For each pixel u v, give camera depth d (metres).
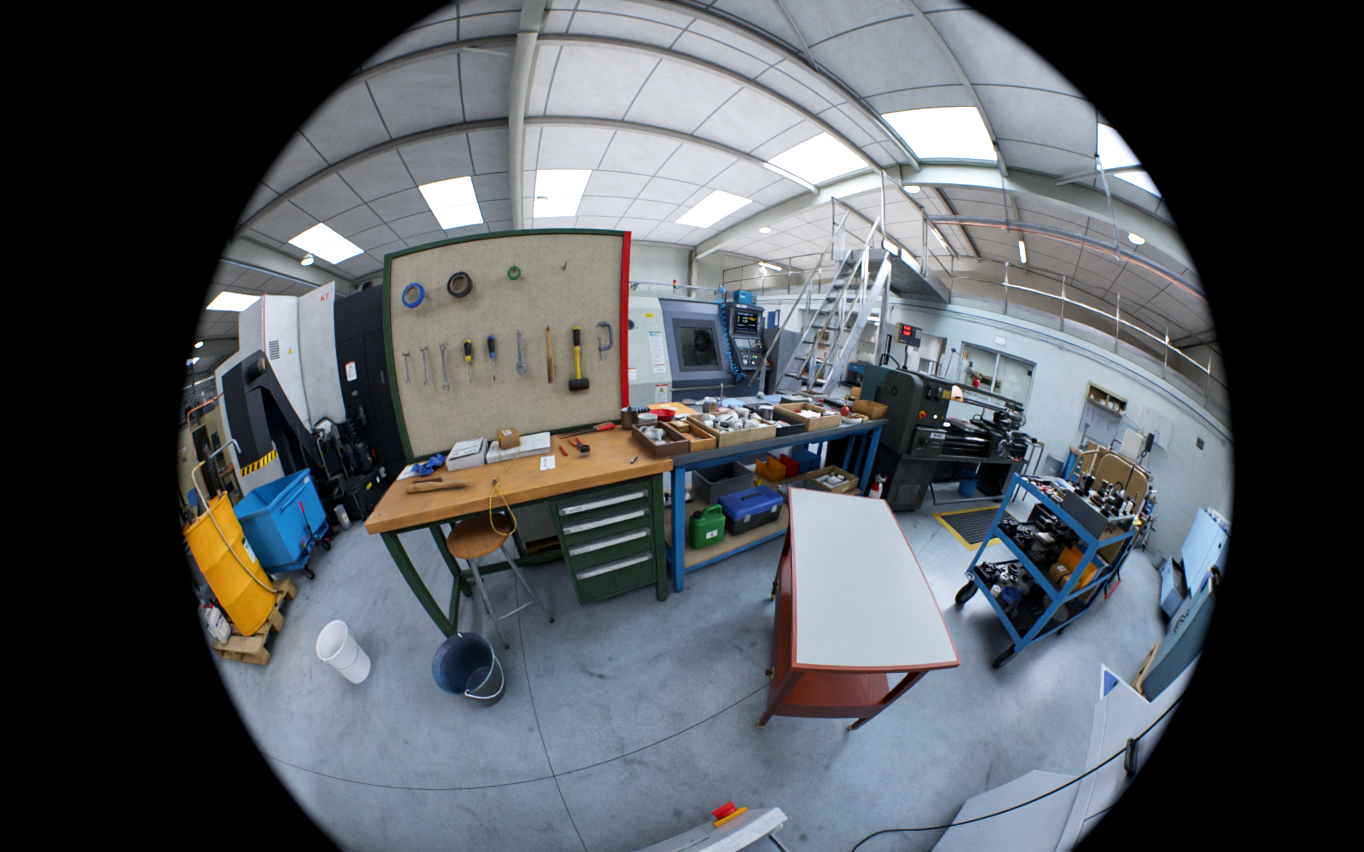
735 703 1.013
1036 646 0.872
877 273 3.015
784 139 2.873
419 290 0.730
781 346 3.730
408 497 0.755
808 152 3.156
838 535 1.010
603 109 1.958
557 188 3.902
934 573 1.672
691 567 1.571
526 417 1.303
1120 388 1.375
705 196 5.212
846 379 10.776
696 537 1.622
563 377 1.331
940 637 0.564
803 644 0.611
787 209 5.315
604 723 0.876
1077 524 0.582
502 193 3.388
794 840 0.435
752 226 6.430
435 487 0.815
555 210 4.823
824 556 0.907
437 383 0.985
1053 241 1.960
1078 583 0.583
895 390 2.121
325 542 1.088
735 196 5.211
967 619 1.253
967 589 1.302
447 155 1.622
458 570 1.247
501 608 1.310
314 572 0.863
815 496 1.265
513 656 1.068
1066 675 0.566
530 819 0.411
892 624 0.636
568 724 0.837
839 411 2.163
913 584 0.761
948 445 2.240
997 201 2.191
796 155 3.316
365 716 0.398
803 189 4.576
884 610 0.684
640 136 2.786
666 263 8.996
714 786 0.670
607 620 1.378
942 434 2.031
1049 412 2.877
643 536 1.286
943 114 1.033
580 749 0.748
